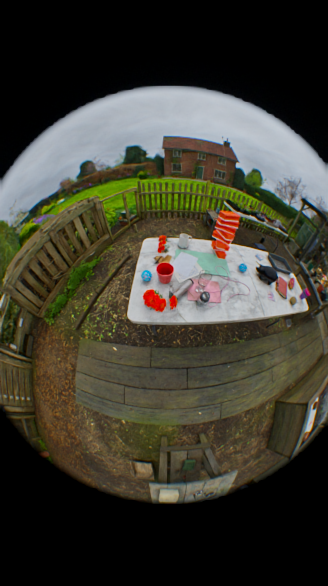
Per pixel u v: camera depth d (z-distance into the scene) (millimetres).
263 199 8561
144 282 740
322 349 803
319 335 1009
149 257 861
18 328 743
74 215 1113
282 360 1002
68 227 1134
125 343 1227
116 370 1054
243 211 1635
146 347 1213
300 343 1062
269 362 1032
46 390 657
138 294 695
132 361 1124
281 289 705
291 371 865
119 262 1786
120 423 709
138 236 2282
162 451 408
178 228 2468
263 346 1159
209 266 816
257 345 1177
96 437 501
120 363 1102
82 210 1193
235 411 769
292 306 650
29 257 682
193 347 1220
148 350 1196
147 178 9323
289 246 2532
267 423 519
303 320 1279
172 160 8568
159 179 8809
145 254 879
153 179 8754
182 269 792
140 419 771
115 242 2203
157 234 2315
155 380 1028
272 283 769
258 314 627
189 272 780
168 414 822
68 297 1504
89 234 1601
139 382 1007
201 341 1254
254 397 821
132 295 691
